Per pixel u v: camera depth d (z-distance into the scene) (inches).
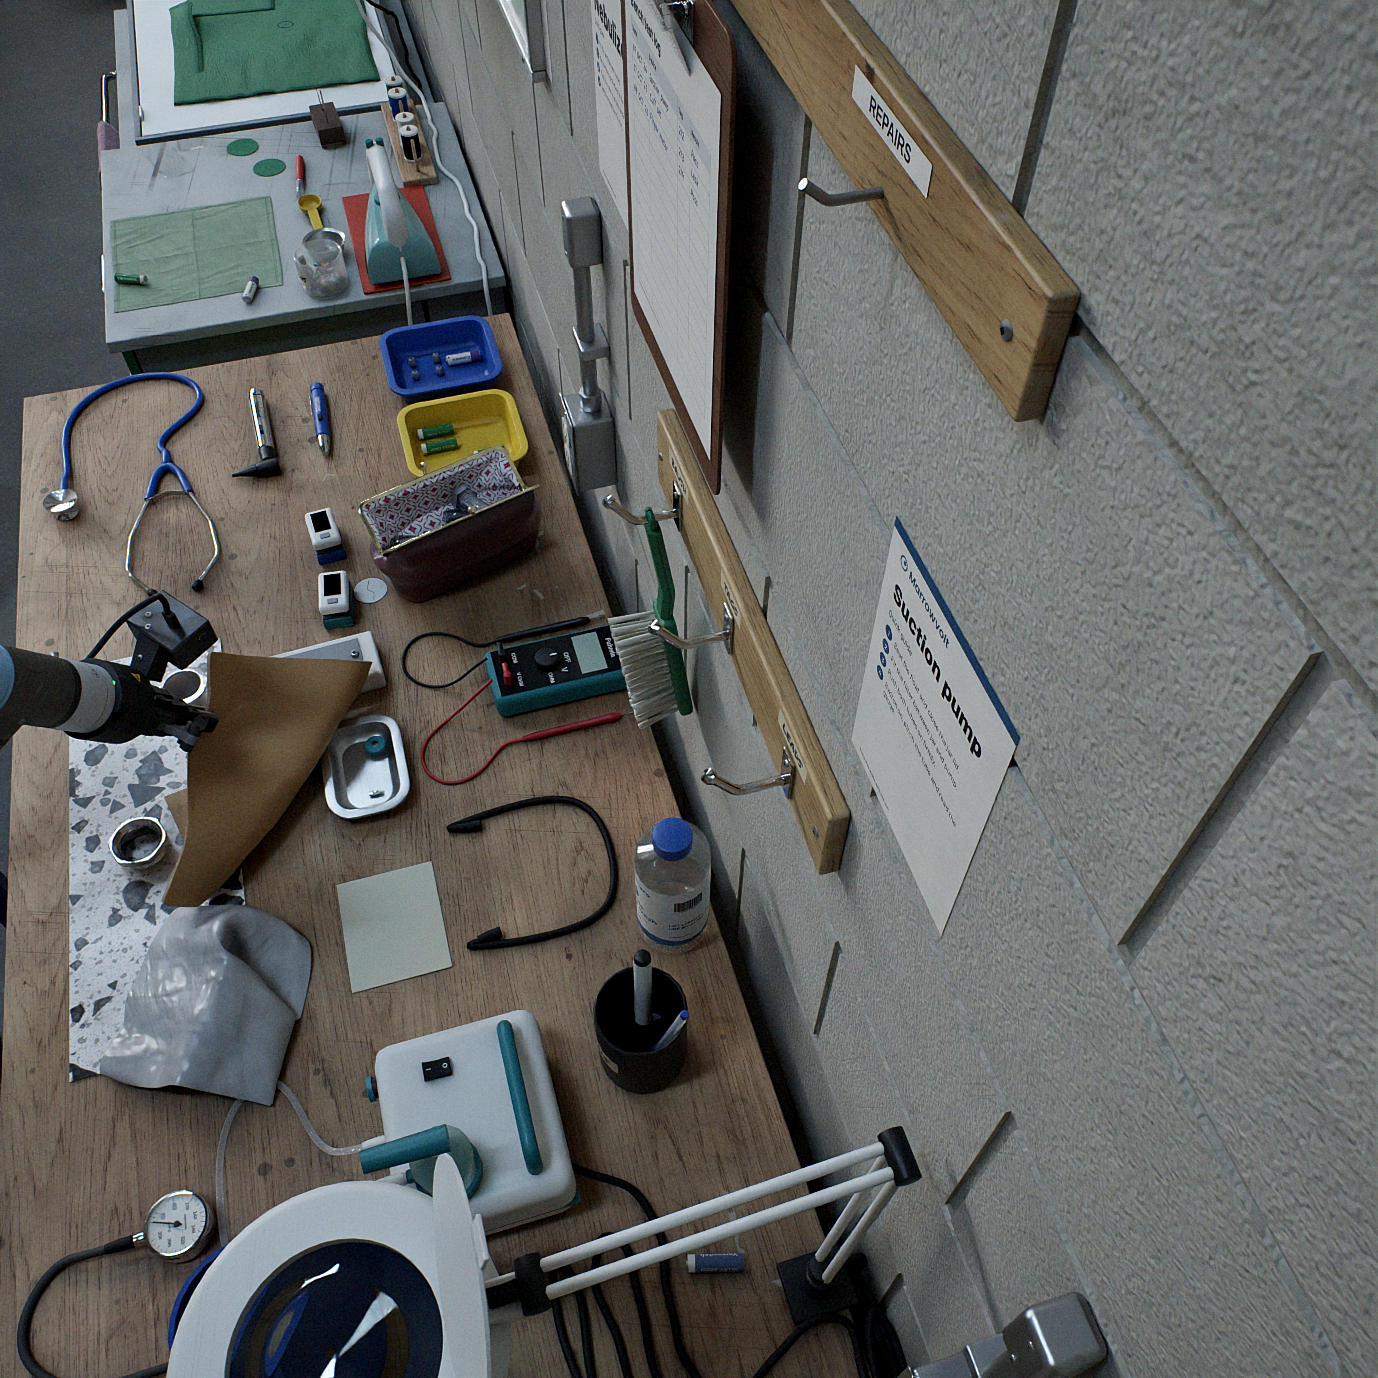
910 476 23.31
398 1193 31.96
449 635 58.72
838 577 28.83
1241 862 15.74
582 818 52.89
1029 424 18.46
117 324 75.34
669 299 34.05
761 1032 52.93
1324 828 14.02
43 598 60.14
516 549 61.13
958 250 18.37
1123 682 17.54
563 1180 40.93
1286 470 13.28
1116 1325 23.02
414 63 103.10
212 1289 30.58
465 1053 43.32
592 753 54.89
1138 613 16.75
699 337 31.82
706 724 49.05
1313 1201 15.91
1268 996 15.84
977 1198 29.34
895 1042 33.12
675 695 49.00
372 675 56.04
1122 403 16.04
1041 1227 25.65
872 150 20.50
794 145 25.23
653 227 33.94
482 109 73.63
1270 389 13.24
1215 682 15.40
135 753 54.69
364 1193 31.94
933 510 22.63
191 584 60.72
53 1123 45.10
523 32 51.27
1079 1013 21.47
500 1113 42.08
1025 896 22.58
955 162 18.07
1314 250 12.17
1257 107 12.48
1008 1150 26.52
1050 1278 25.82
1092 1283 23.68
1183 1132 18.84
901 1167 30.32
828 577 29.56
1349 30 11.16
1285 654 13.99
